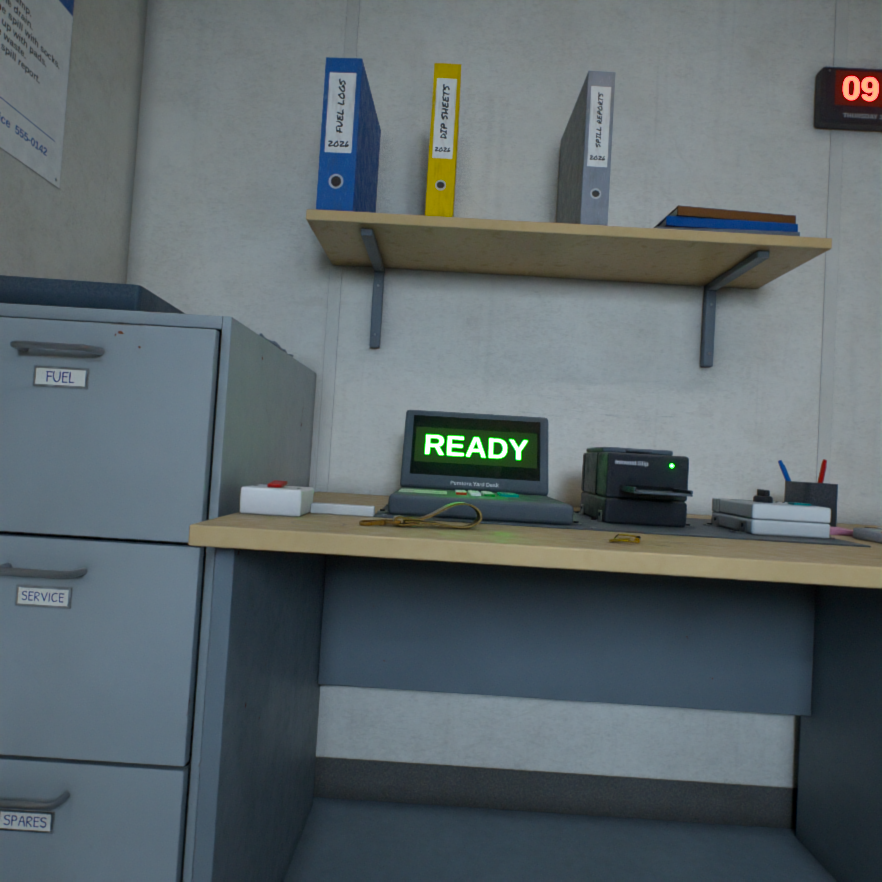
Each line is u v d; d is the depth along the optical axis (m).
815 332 1.497
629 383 1.498
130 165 1.504
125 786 0.864
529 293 1.507
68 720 0.868
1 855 0.863
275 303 1.512
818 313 1.499
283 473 1.246
